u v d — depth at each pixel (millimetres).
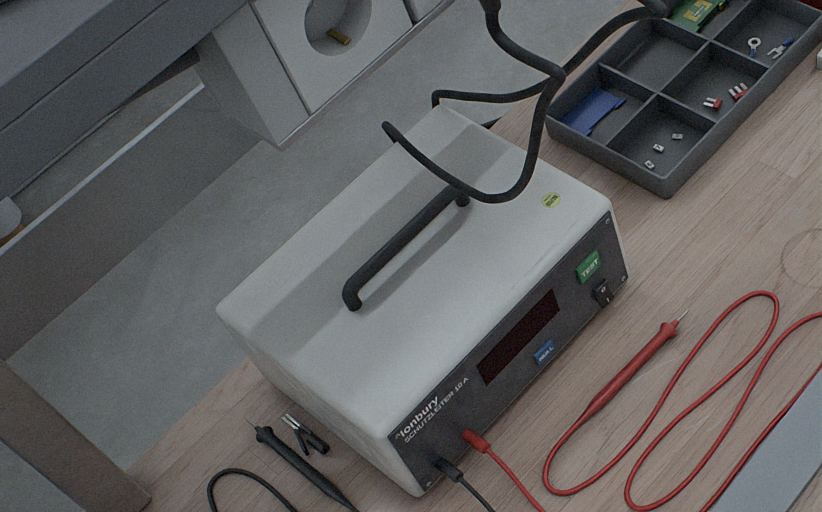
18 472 2129
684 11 1190
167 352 2224
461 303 908
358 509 952
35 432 866
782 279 1006
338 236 967
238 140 895
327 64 581
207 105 859
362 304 924
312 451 990
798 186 1058
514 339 926
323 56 577
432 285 923
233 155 898
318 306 930
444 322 901
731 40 1167
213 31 525
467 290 914
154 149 842
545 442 958
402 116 2464
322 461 983
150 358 2222
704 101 1129
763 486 896
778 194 1057
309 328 920
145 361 2220
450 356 884
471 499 940
